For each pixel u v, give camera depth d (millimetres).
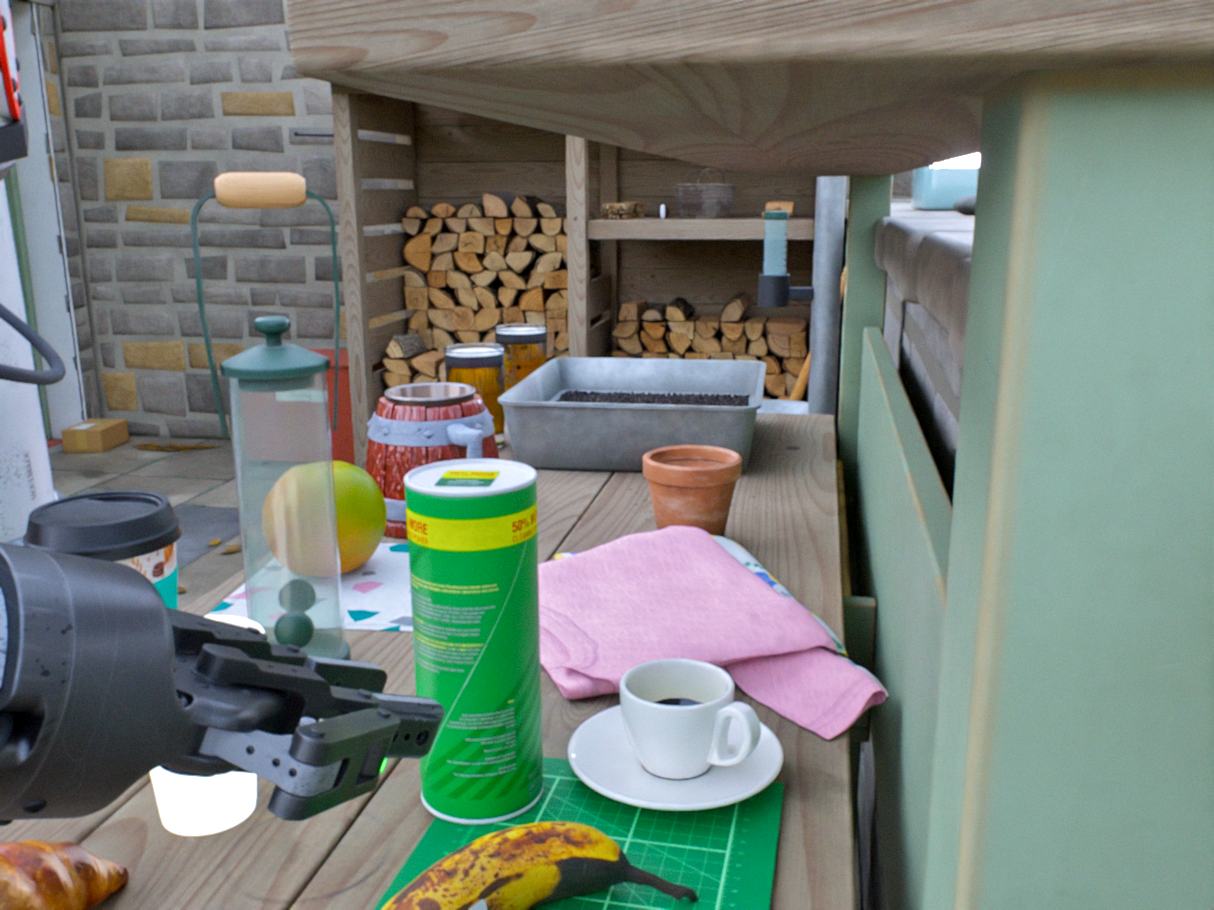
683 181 4571
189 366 5286
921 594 579
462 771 546
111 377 5377
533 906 475
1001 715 214
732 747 614
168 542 655
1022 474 202
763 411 3188
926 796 518
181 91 4957
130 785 302
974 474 225
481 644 530
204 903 499
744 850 531
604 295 4562
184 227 5116
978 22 167
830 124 335
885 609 841
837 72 188
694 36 176
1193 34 162
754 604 795
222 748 316
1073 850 218
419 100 240
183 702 308
